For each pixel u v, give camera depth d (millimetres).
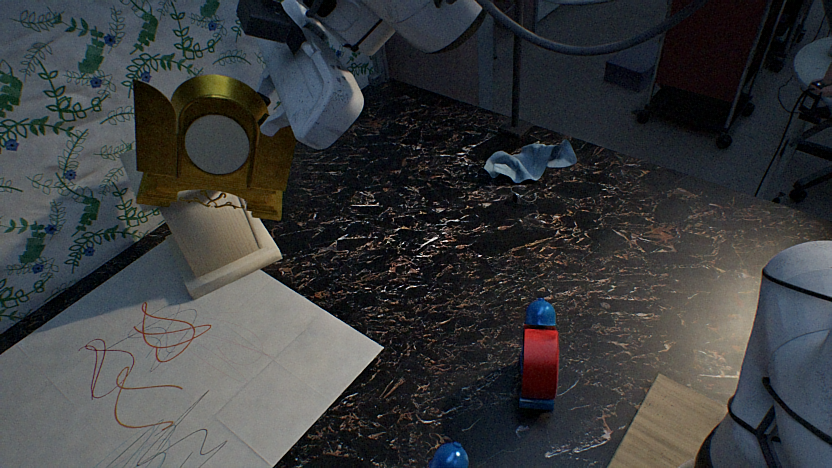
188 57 1119
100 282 1109
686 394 828
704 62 2363
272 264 1106
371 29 574
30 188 980
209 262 1052
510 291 1009
